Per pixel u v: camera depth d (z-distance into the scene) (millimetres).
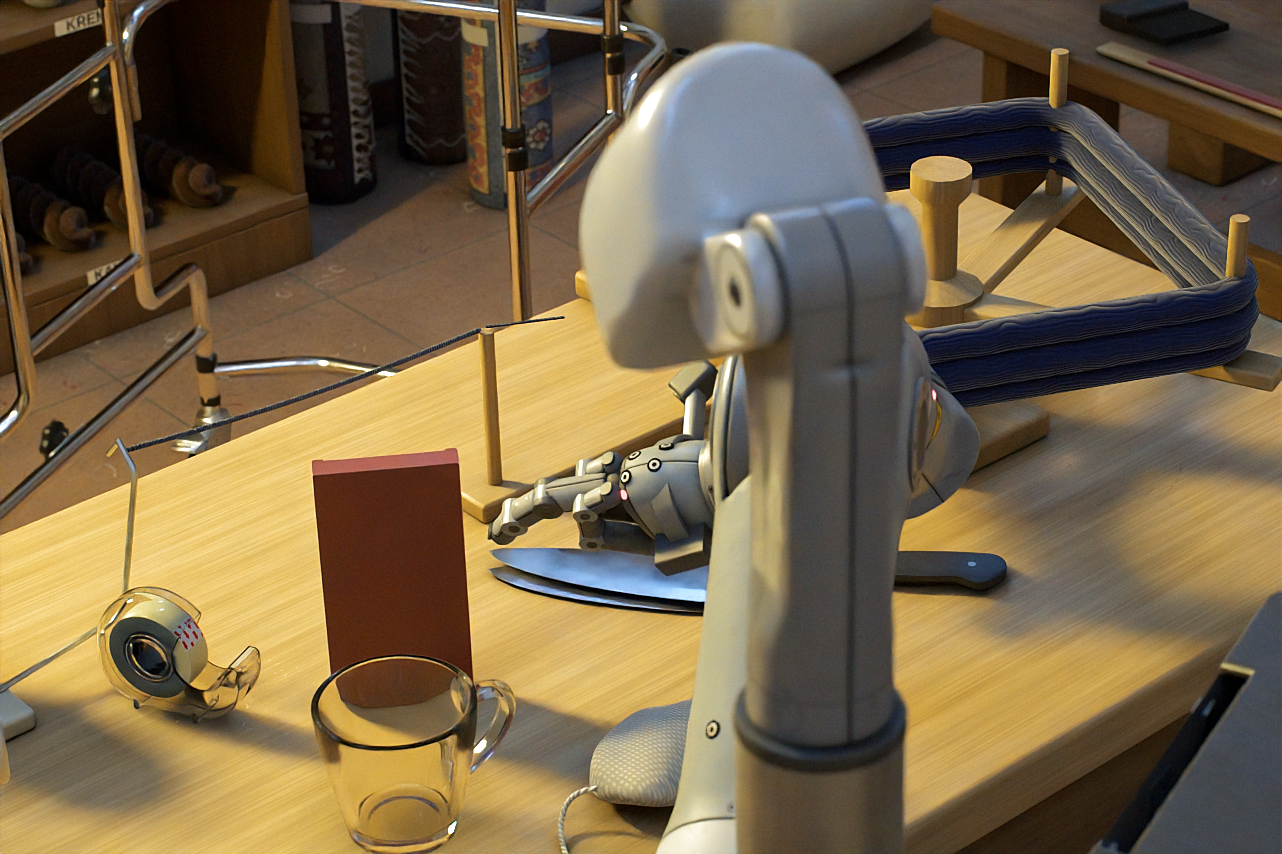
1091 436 1991
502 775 1675
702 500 1580
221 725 1724
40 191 3889
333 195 4162
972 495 1928
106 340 3832
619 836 1623
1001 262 2016
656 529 1597
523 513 1623
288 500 1944
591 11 4599
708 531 1587
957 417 1522
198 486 1963
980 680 1745
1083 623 1794
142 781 1678
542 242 4051
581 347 2120
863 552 843
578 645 1787
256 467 1983
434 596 1702
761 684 873
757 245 803
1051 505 1915
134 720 1731
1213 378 1862
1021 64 3515
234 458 1994
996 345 1786
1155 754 1847
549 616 1816
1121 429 1998
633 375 2082
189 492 1957
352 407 2052
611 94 2789
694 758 1244
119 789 1672
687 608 1814
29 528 1922
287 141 3930
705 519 1585
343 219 4130
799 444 823
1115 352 1811
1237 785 1018
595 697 1739
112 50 2977
